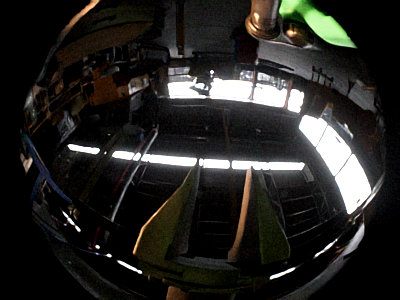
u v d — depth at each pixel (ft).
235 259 0.241
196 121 59.648
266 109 50.788
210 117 57.472
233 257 0.264
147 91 16.913
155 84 18.863
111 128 10.805
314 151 37.293
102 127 10.811
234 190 20.320
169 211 0.204
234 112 54.337
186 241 0.287
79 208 2.289
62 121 11.000
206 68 25.812
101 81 7.752
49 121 6.947
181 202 0.221
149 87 17.017
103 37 1.031
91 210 2.454
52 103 2.390
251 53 6.844
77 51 0.757
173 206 0.213
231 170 24.008
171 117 59.122
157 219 0.188
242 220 0.281
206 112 55.879
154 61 13.112
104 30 0.759
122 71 8.123
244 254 0.198
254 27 0.233
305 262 6.059
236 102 50.871
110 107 11.575
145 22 1.248
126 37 1.739
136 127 13.394
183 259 0.182
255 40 5.997
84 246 6.089
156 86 17.456
